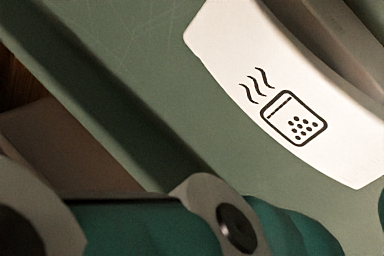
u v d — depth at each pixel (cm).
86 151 58.5
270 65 18.7
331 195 25.2
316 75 18.0
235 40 19.2
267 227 5.9
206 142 29.0
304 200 26.4
